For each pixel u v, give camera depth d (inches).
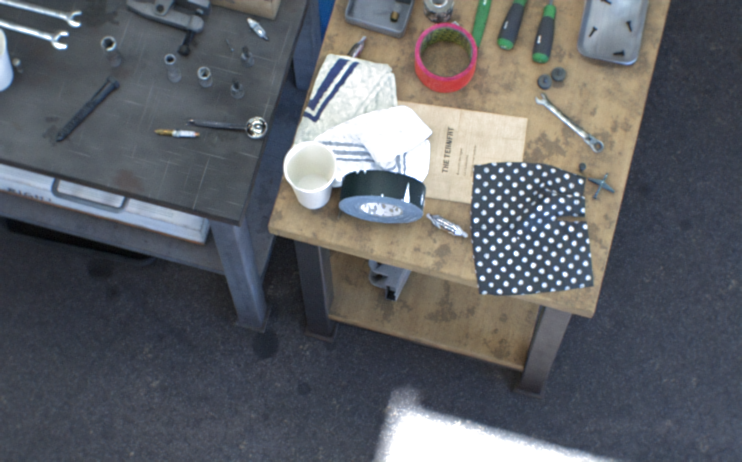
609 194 124.09
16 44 125.40
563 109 125.91
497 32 127.61
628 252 157.73
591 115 125.77
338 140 123.10
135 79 124.60
